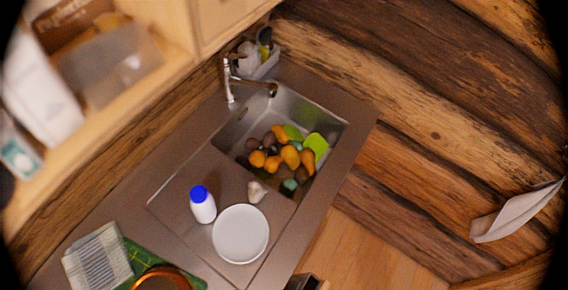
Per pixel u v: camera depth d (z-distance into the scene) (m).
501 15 0.601
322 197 0.843
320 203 0.831
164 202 0.790
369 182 1.405
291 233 0.773
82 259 0.653
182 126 0.940
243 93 1.051
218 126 0.954
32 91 0.237
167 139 0.905
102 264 0.654
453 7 0.721
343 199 1.661
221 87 1.068
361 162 1.333
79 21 0.398
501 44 0.682
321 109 1.054
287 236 0.767
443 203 1.172
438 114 0.939
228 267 0.711
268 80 1.114
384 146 1.166
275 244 0.752
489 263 1.218
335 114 1.036
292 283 0.867
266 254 0.740
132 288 0.613
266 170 1.046
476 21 0.702
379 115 1.106
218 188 0.834
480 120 0.887
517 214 0.835
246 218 0.783
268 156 1.140
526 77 0.666
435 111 0.941
